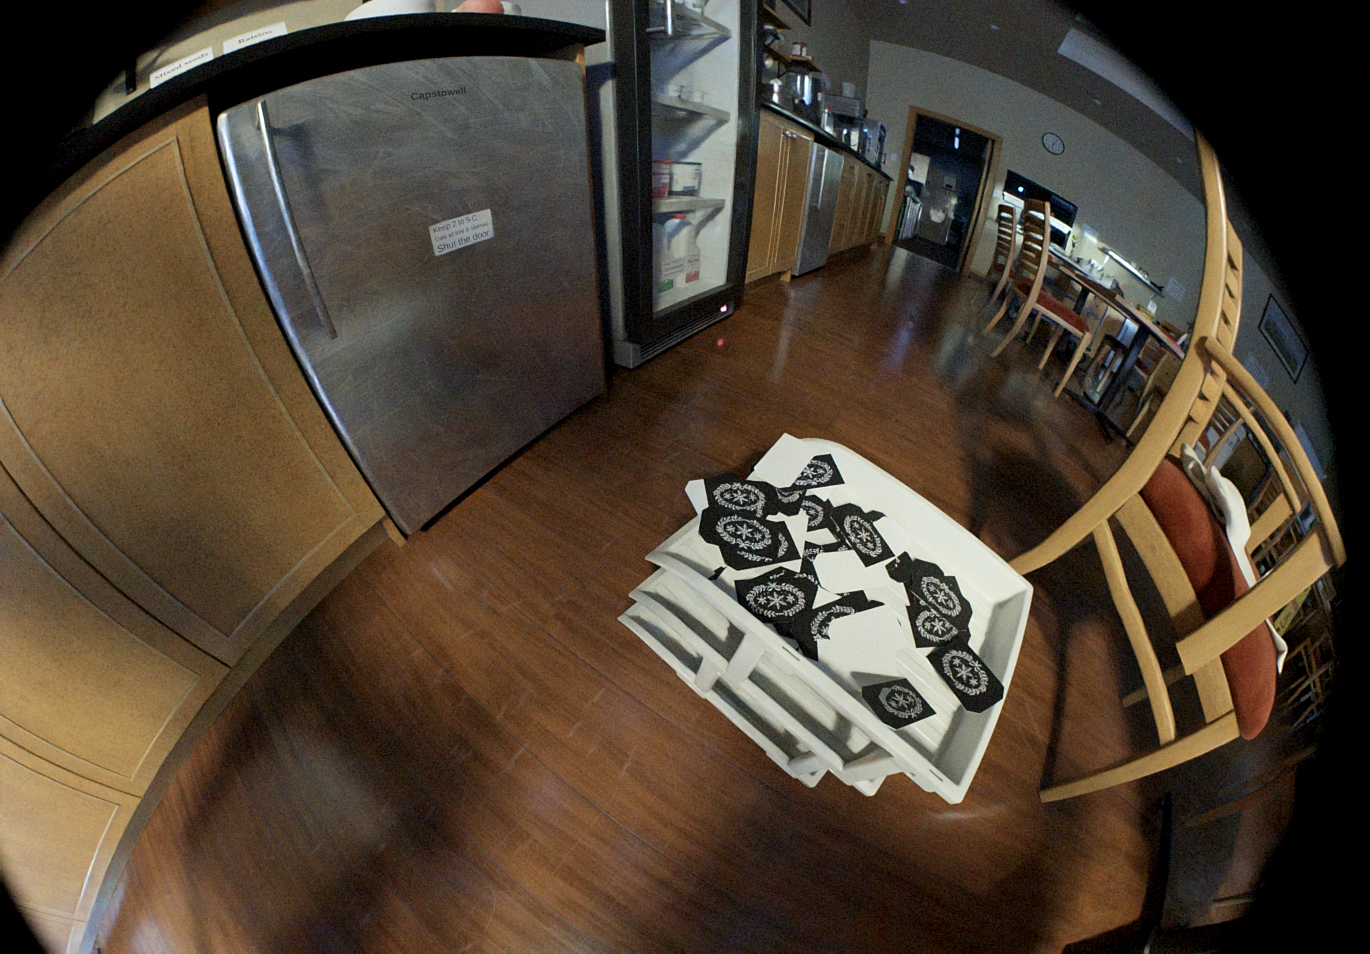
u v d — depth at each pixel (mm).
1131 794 300
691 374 1067
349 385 446
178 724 361
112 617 232
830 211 1574
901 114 2003
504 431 754
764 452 862
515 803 470
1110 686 460
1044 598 611
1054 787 355
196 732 444
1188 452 179
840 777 352
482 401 669
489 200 428
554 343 727
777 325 1315
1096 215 1192
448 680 574
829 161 1232
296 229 234
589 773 497
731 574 401
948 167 4385
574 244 606
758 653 334
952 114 1580
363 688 559
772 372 1084
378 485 577
